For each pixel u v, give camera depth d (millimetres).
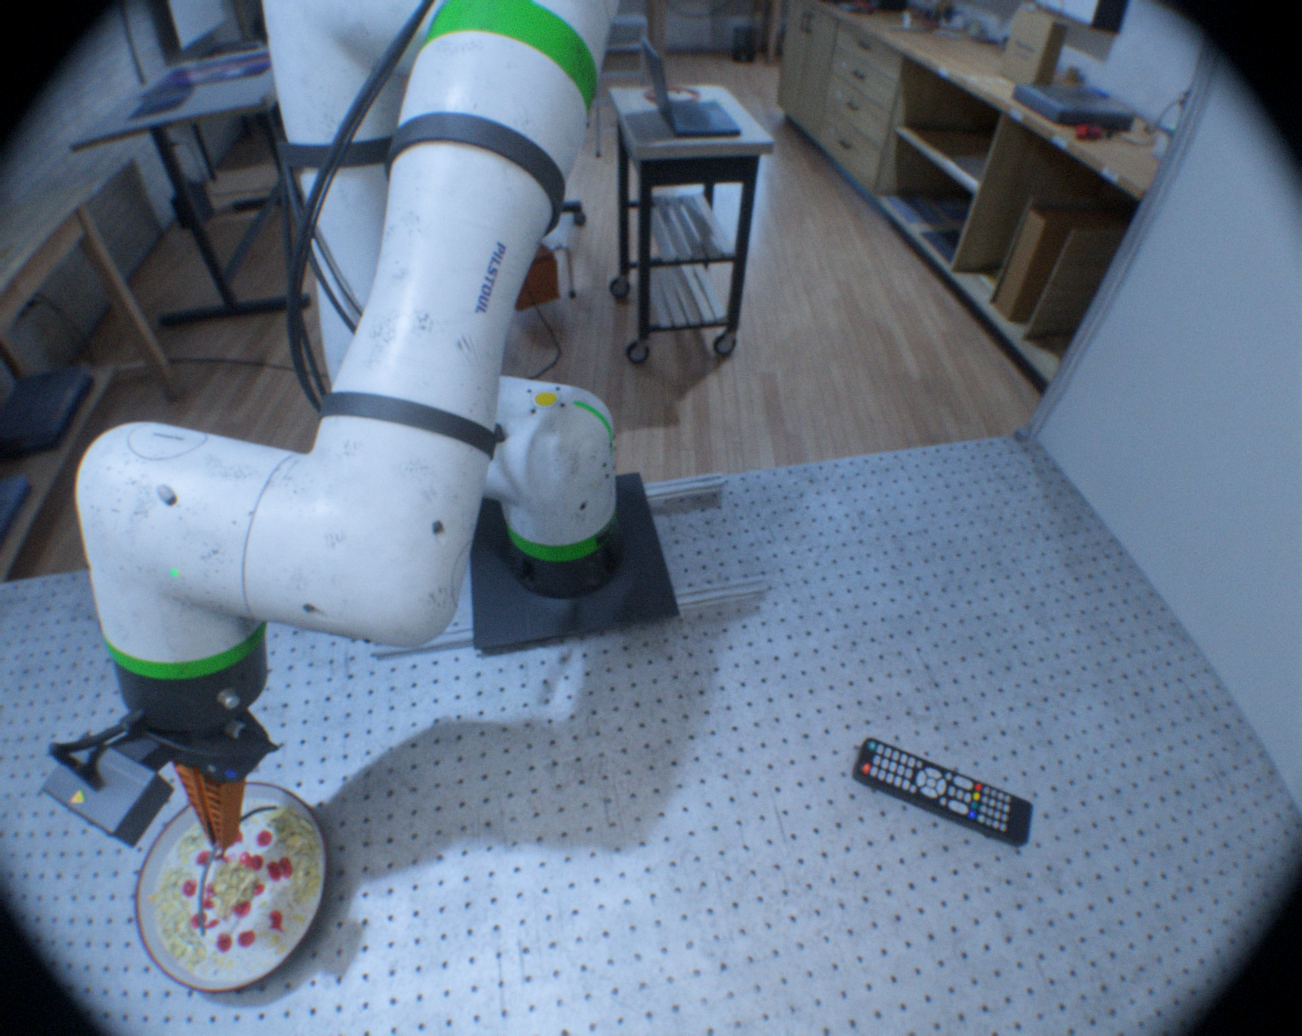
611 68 5737
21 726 689
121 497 323
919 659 780
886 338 2835
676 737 714
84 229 1940
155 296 3080
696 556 879
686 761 697
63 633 778
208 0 3725
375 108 501
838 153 3928
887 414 2493
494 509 895
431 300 370
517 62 376
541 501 677
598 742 709
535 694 745
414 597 359
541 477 653
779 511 934
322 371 2637
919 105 3240
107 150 2988
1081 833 640
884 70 3245
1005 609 828
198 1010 519
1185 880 600
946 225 3388
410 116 382
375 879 611
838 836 646
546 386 676
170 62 3590
